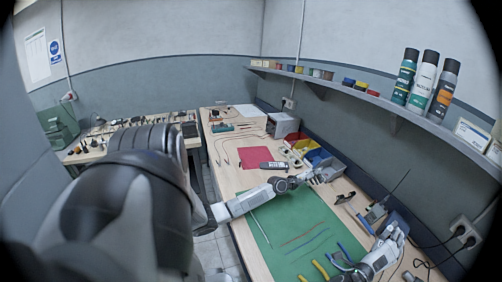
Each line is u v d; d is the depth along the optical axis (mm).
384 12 317
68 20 488
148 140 141
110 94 1107
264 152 883
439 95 173
